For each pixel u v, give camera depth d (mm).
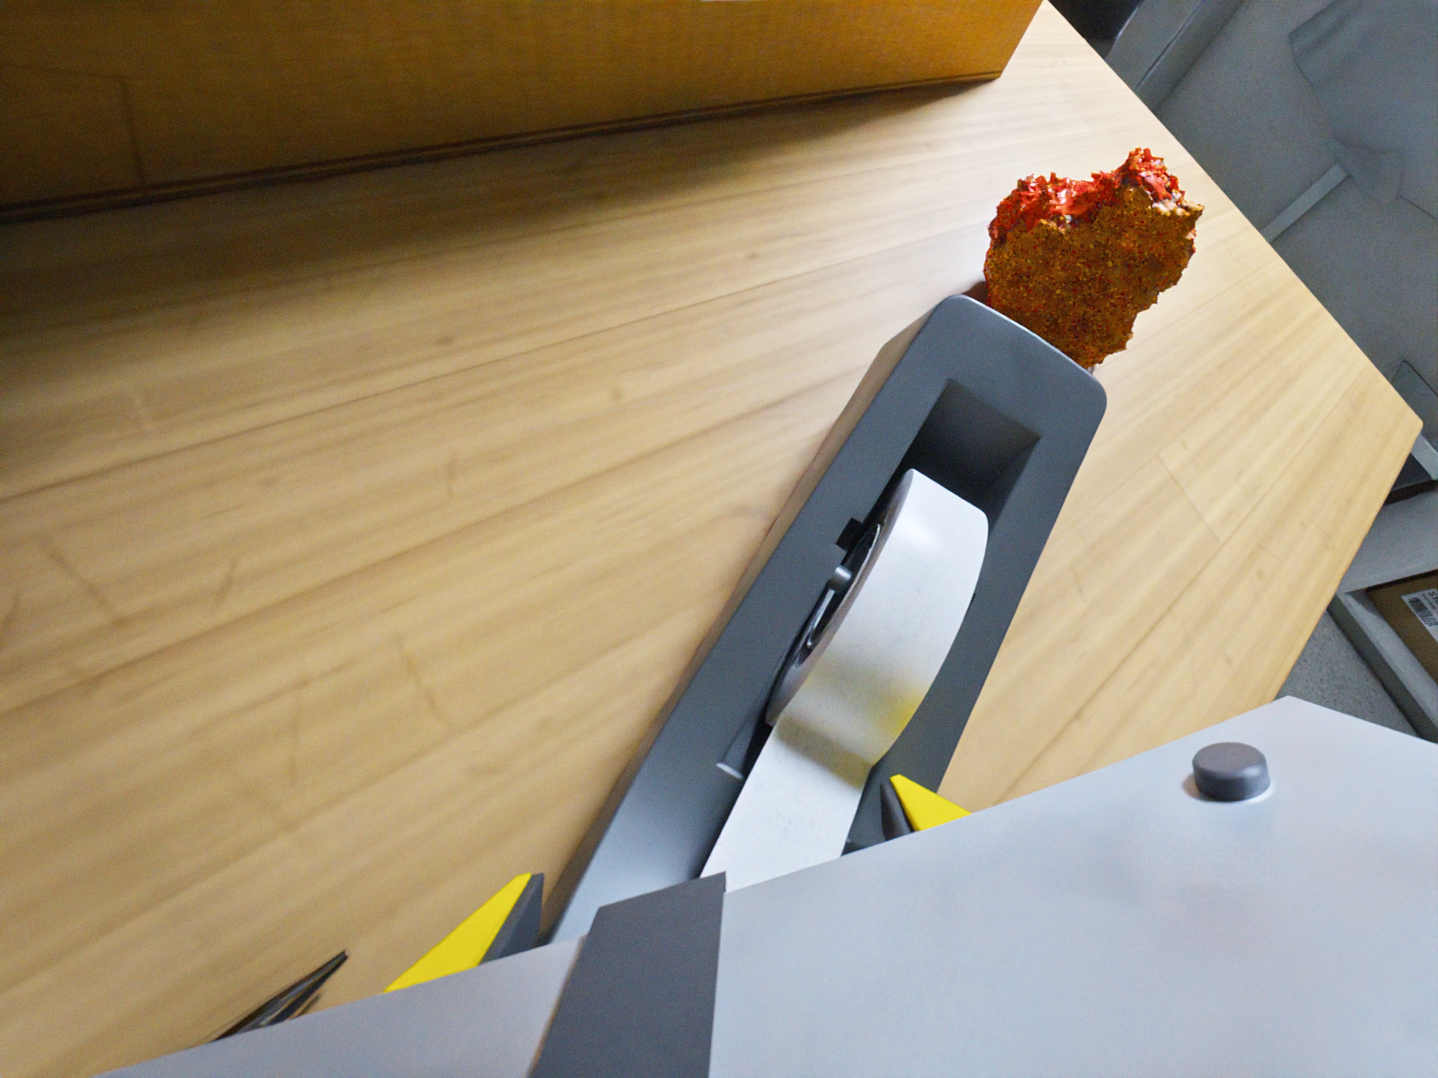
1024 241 200
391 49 144
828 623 109
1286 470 250
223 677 96
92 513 101
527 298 163
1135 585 188
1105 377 240
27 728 83
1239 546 214
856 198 244
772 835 83
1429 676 1123
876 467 130
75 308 116
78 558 96
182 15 113
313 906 86
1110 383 239
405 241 157
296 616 105
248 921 82
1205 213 355
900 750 106
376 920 88
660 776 92
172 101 122
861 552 128
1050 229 195
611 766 112
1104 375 241
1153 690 168
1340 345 330
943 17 275
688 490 151
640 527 141
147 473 107
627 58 191
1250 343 295
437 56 152
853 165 255
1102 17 2501
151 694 91
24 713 84
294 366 129
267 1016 74
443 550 122
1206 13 1456
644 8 181
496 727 108
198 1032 74
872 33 255
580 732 113
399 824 95
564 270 173
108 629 93
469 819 99
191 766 89
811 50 240
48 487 100
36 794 80
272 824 89
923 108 301
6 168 112
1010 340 149
